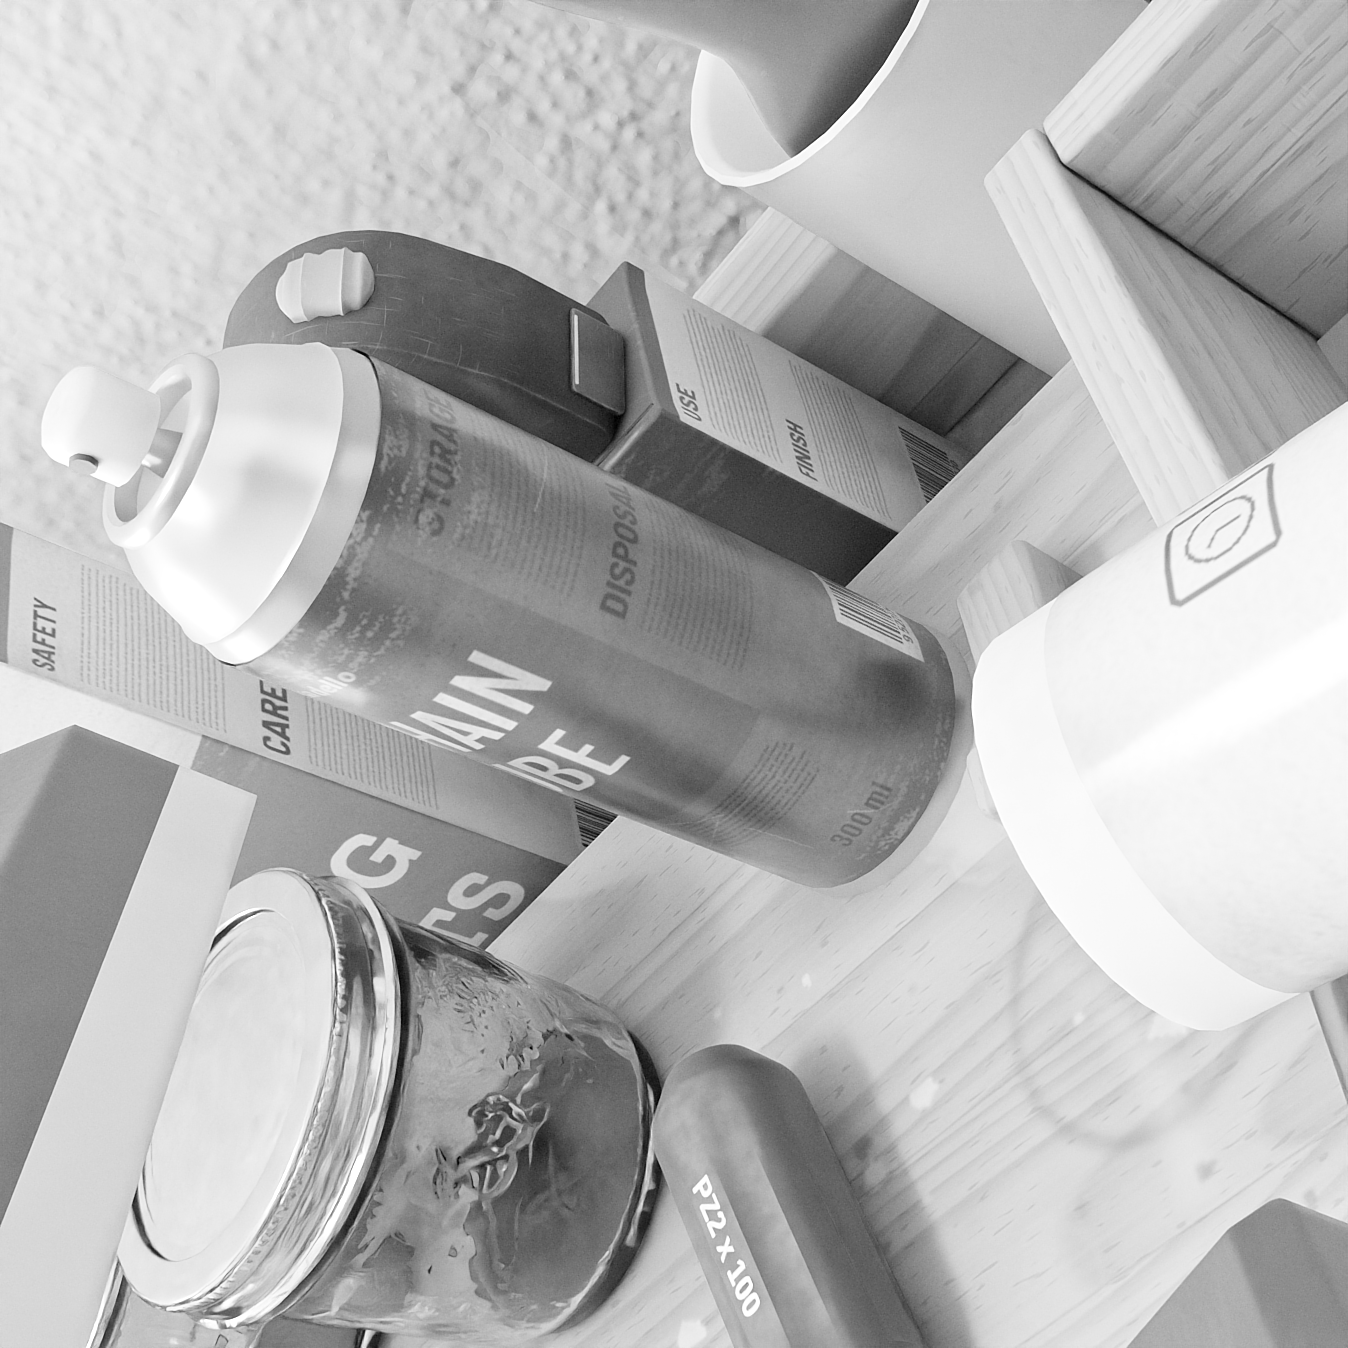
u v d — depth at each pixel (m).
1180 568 0.210
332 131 0.532
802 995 0.420
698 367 0.443
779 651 0.380
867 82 0.395
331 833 0.493
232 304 0.562
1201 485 0.277
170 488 0.330
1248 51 0.316
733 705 0.375
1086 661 0.214
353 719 0.501
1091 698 0.212
